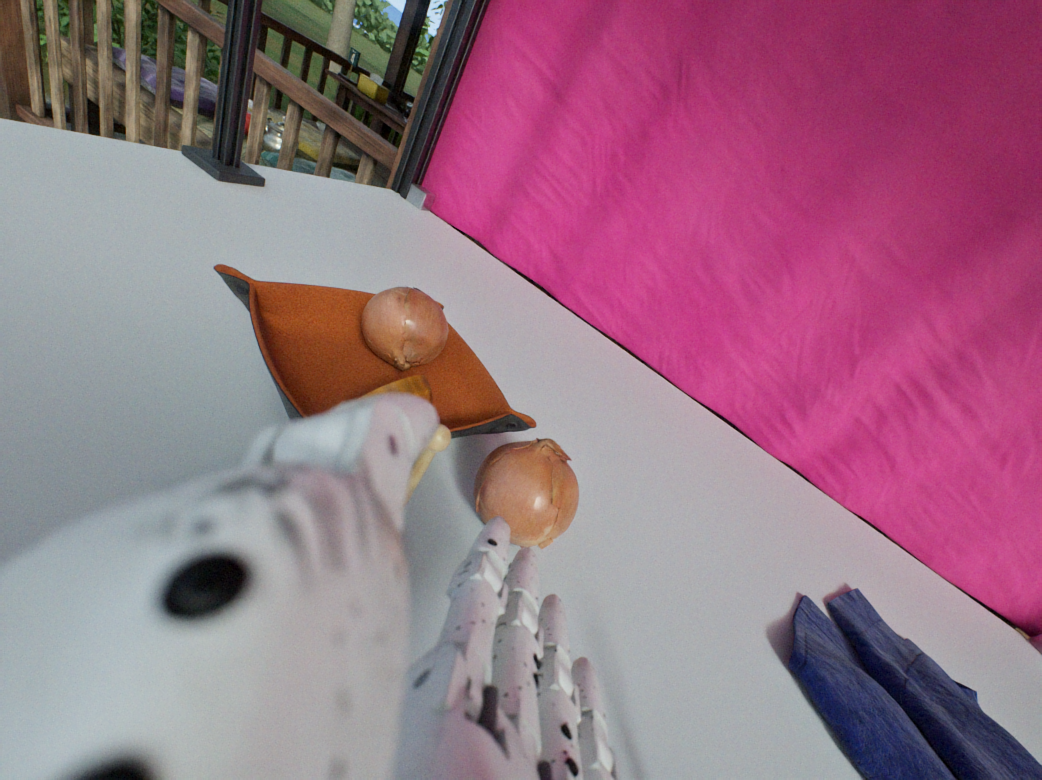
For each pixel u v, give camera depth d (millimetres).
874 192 587
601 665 240
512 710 86
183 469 202
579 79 669
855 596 476
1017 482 654
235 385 257
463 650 82
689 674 268
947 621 582
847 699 296
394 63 2611
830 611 428
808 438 739
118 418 205
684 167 663
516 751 69
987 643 598
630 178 698
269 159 1405
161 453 203
